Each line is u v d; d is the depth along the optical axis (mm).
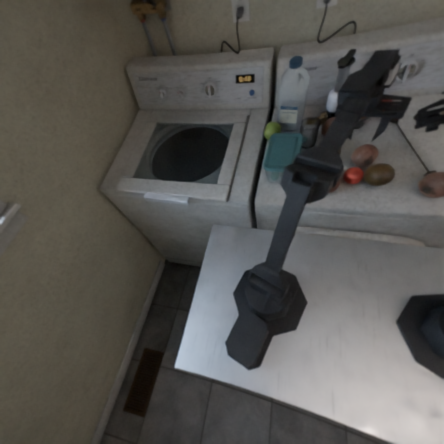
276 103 1237
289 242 608
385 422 652
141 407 1579
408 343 703
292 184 550
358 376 695
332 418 668
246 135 1201
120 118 1384
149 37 1307
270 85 1209
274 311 721
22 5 946
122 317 1582
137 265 1659
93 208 1261
